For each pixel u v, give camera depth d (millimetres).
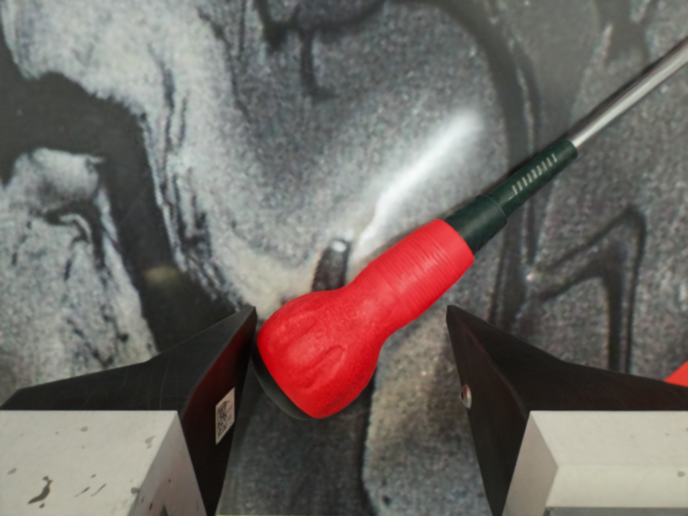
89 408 78
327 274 147
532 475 72
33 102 143
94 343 155
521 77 136
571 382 82
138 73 140
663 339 146
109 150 144
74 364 156
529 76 136
